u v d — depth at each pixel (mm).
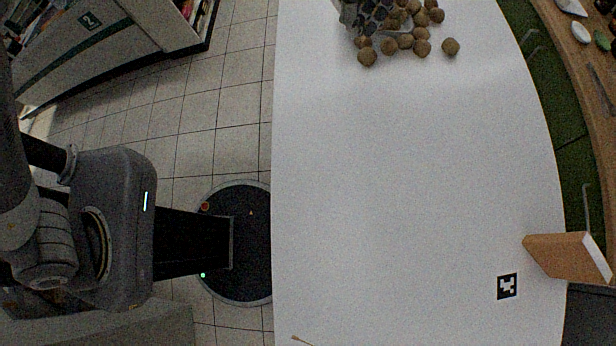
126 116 1742
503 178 542
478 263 506
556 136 630
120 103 1792
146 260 371
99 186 361
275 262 566
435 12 631
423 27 630
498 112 581
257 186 1180
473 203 540
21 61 1163
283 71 683
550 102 638
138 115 1721
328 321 520
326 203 584
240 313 1295
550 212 502
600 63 470
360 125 618
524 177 534
